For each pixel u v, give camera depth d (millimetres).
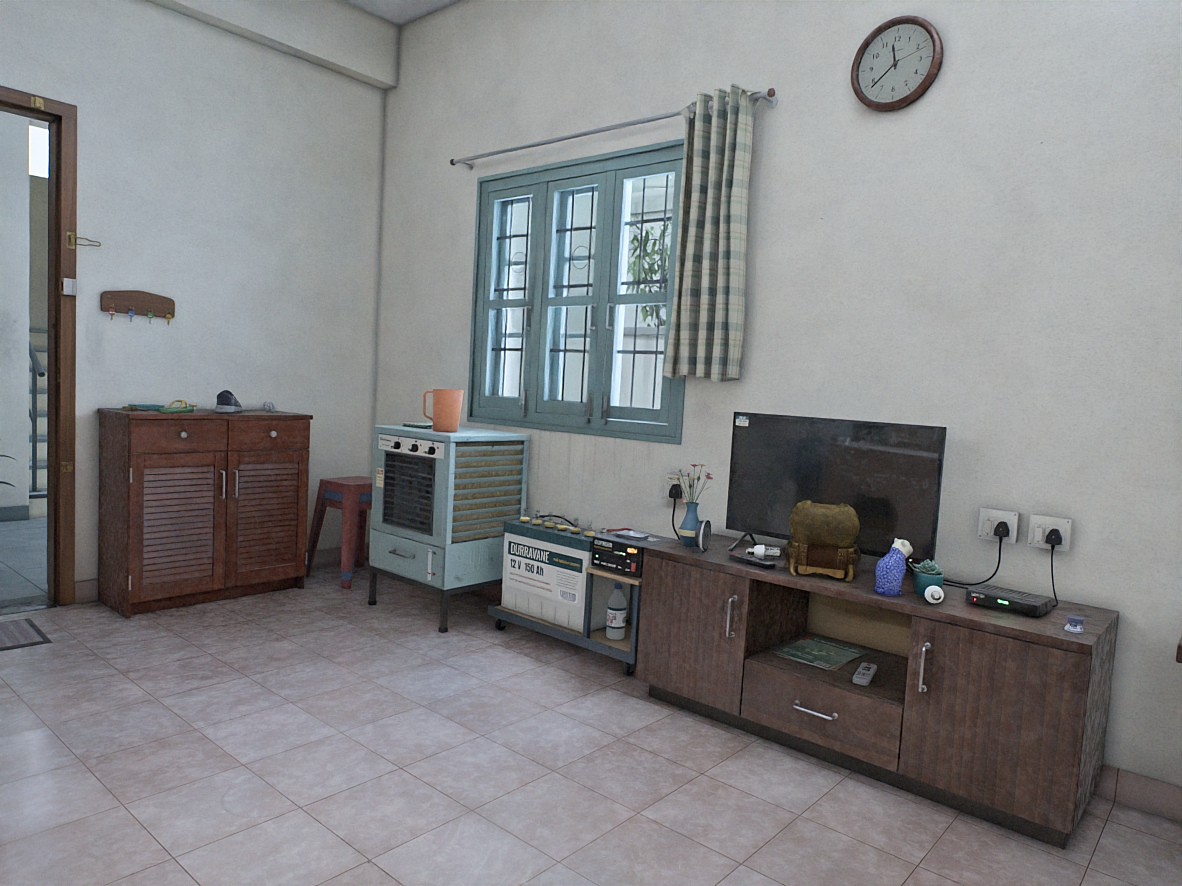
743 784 2243
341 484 4091
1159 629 2194
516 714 2629
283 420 3806
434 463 3421
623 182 3395
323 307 4322
